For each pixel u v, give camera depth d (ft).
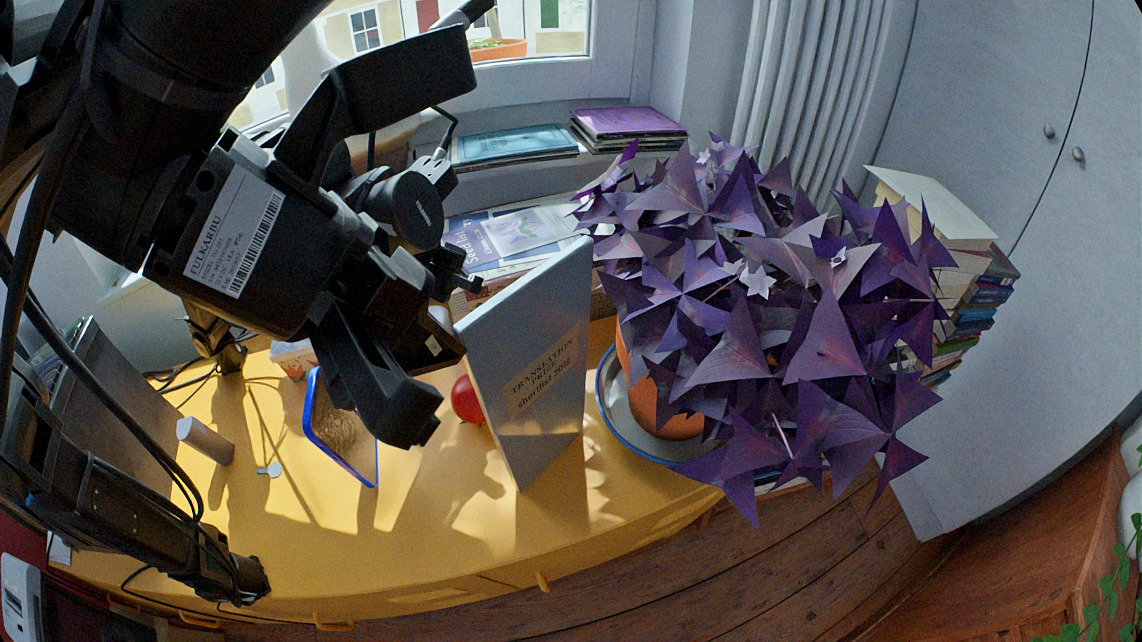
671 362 0.933
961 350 1.458
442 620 2.360
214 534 0.737
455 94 0.349
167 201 0.194
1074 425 0.821
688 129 1.918
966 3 0.922
